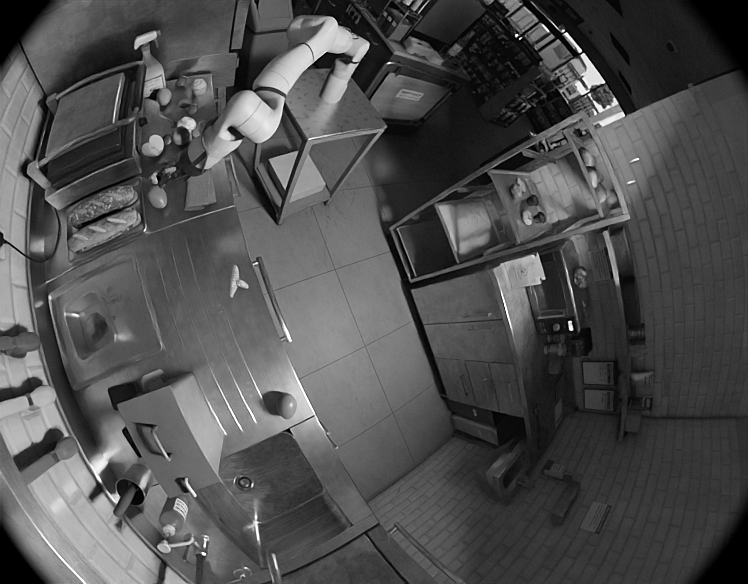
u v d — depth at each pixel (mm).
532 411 1266
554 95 4222
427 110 1876
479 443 1771
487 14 2225
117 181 447
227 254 632
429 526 1168
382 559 540
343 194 1862
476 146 2992
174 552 347
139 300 490
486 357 1432
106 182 416
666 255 754
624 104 2822
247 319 639
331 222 1782
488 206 1751
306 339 1586
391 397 1820
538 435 1277
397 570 487
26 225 234
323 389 1588
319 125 838
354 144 1983
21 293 214
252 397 612
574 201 1179
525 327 1290
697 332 622
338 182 1489
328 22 324
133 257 487
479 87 3120
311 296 1642
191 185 572
